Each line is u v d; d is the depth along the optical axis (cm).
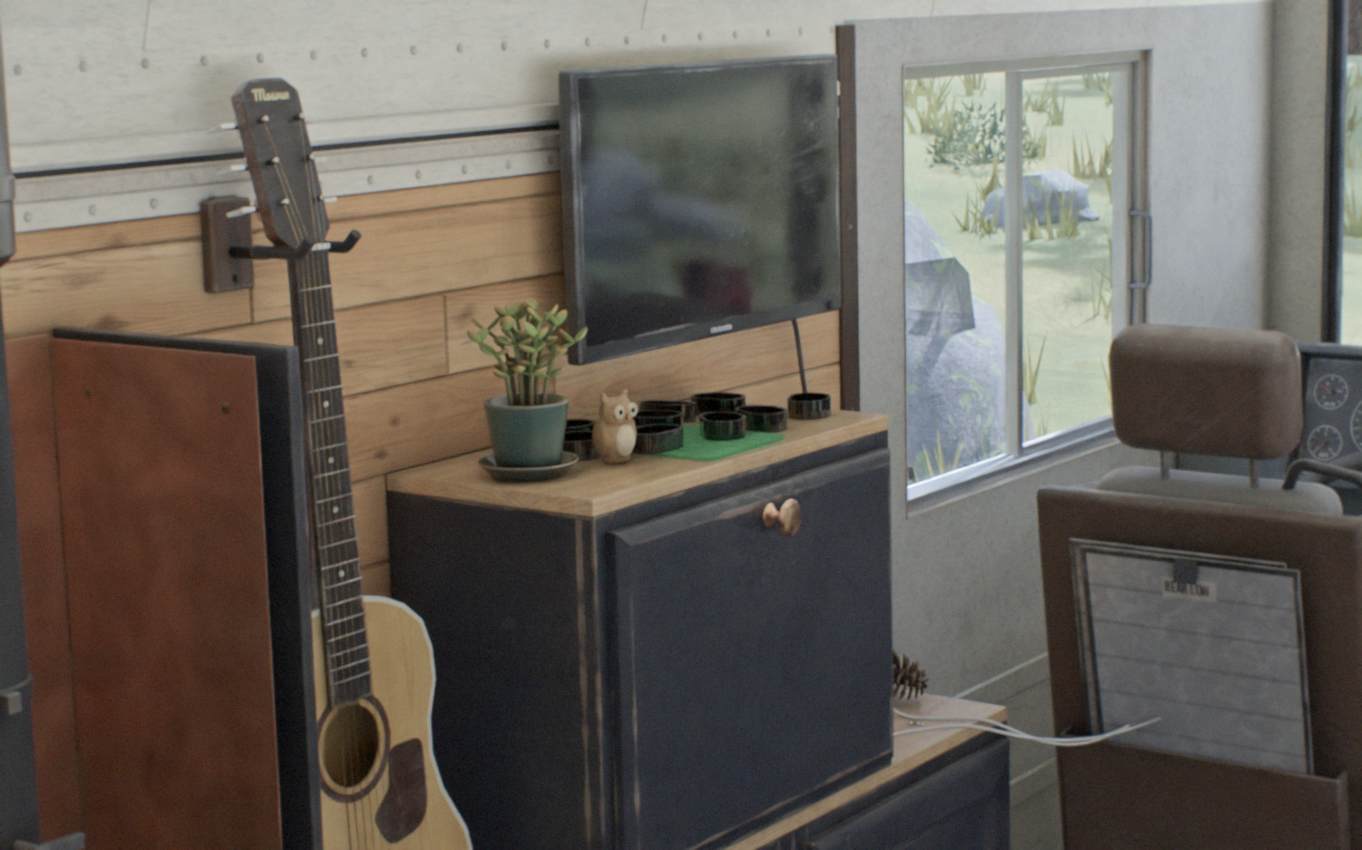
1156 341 306.9
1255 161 443.5
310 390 235.3
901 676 325.4
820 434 280.6
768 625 271.4
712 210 296.3
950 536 364.3
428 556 261.6
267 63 245.0
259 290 246.6
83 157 226.5
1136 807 322.9
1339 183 445.5
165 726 220.0
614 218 280.9
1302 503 303.5
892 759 301.8
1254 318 448.8
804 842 284.3
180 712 218.5
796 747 278.1
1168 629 311.3
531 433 256.1
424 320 266.8
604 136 278.2
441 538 260.1
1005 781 319.7
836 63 316.0
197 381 210.7
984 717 318.2
